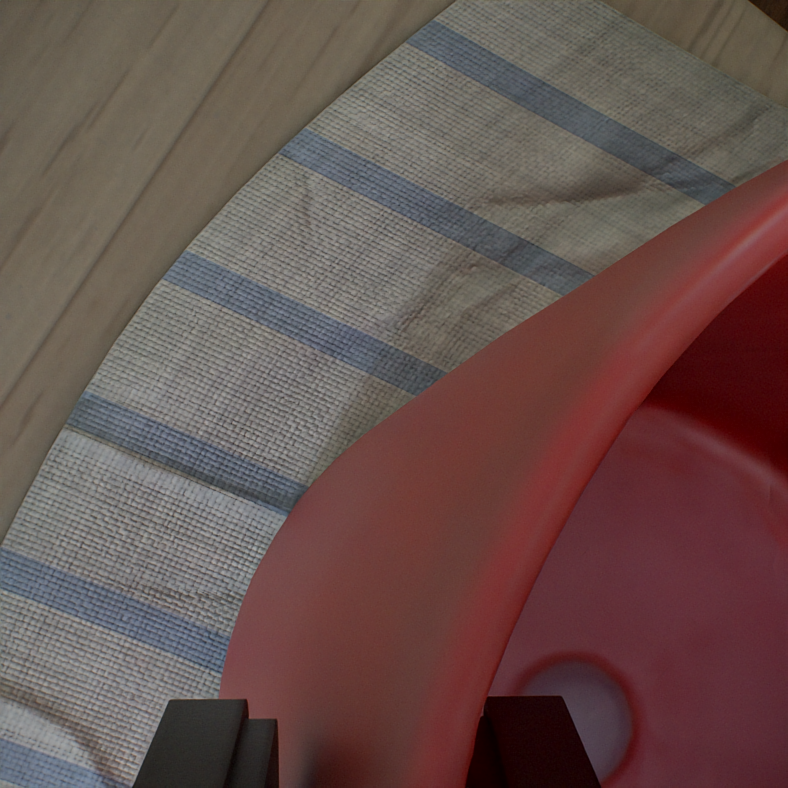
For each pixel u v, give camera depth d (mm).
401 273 207
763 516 212
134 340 198
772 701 210
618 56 215
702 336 184
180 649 199
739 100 220
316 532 165
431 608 109
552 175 212
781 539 212
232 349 201
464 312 209
